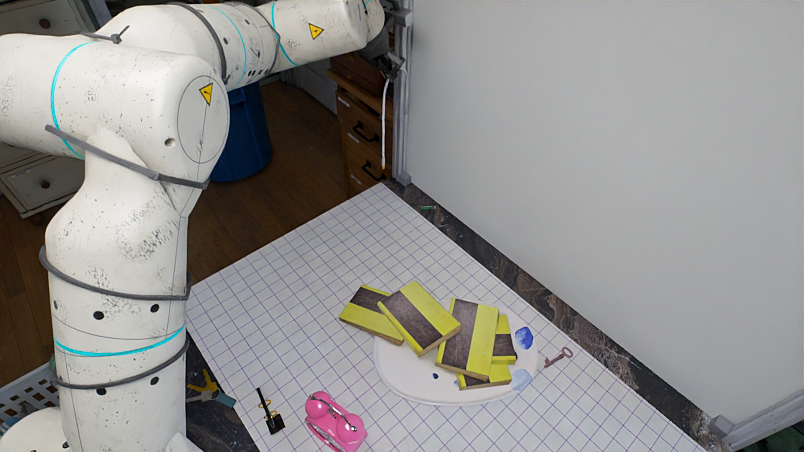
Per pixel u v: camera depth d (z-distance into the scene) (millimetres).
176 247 360
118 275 325
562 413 863
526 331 967
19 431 426
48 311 1909
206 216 2322
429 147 1161
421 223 1203
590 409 869
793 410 686
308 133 2839
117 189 321
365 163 1882
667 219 734
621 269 861
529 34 767
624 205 786
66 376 346
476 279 1080
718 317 745
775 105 541
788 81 519
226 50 474
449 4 872
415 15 961
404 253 1130
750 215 627
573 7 682
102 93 304
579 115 769
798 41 494
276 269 1086
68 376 345
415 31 986
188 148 334
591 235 879
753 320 698
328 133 2844
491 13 806
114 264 322
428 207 1233
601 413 864
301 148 2732
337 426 714
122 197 322
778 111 541
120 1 4282
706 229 689
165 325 366
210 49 447
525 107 852
